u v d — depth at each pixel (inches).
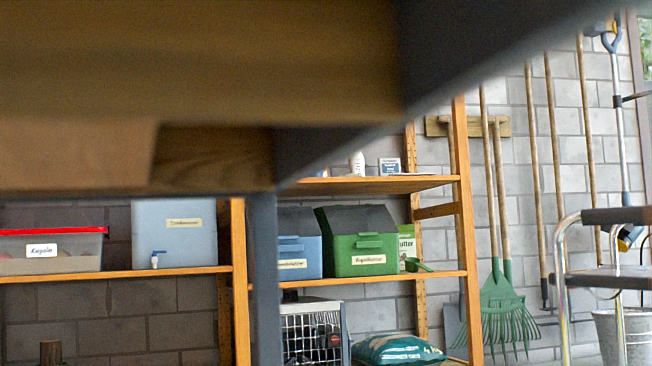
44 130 18.49
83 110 16.00
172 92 16.67
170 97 16.64
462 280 111.38
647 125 130.36
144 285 100.03
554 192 122.70
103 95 16.17
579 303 121.48
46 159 23.42
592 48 129.22
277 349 39.89
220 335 100.33
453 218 116.08
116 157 23.84
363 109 18.09
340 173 111.09
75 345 96.26
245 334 83.30
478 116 118.81
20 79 15.66
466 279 93.31
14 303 94.51
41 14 15.97
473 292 92.98
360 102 18.09
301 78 17.69
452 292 114.43
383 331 110.05
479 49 14.31
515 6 12.90
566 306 60.46
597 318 101.73
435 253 114.33
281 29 17.69
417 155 115.53
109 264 98.95
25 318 94.70
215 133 34.80
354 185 94.72
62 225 97.68
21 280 76.60
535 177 119.34
